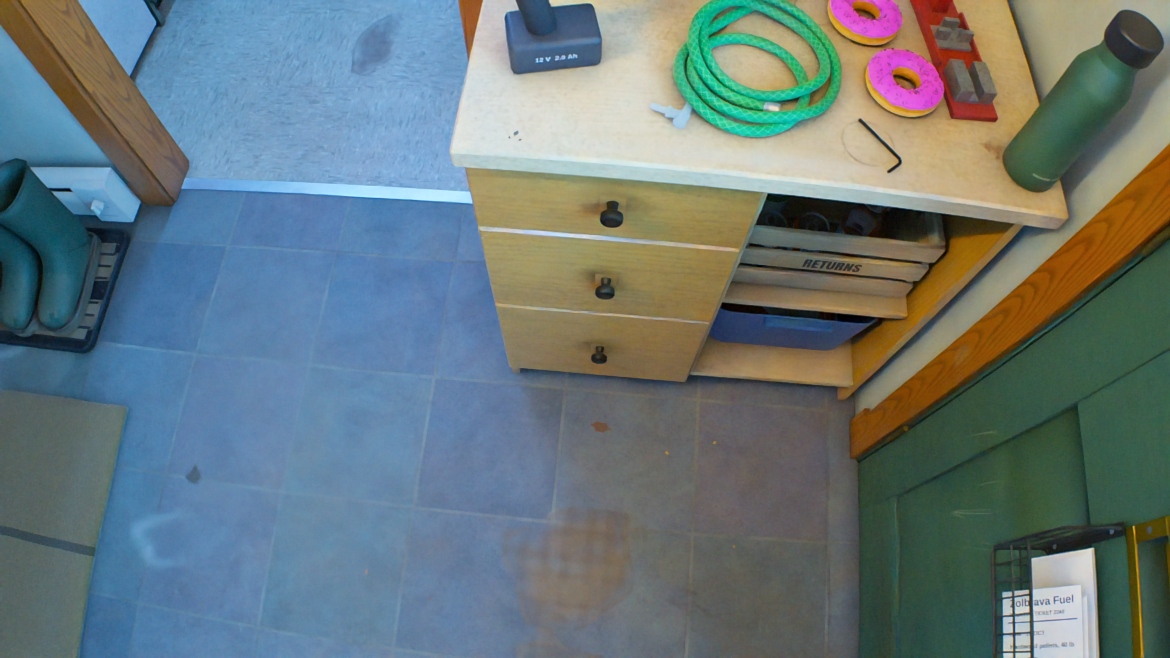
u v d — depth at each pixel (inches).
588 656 58.01
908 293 52.05
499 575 60.47
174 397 65.92
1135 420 28.09
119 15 74.81
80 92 56.10
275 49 82.49
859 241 45.46
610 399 66.44
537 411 65.95
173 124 78.33
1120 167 29.97
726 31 37.00
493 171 36.81
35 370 66.69
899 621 51.29
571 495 63.13
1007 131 35.02
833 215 54.53
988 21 38.20
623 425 65.54
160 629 57.78
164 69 81.70
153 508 61.85
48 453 63.00
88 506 60.90
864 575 59.08
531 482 63.52
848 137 34.48
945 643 43.76
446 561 60.84
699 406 66.27
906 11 38.14
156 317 69.06
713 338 64.18
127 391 66.06
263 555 60.63
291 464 63.76
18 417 63.98
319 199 74.26
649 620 59.19
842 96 35.48
